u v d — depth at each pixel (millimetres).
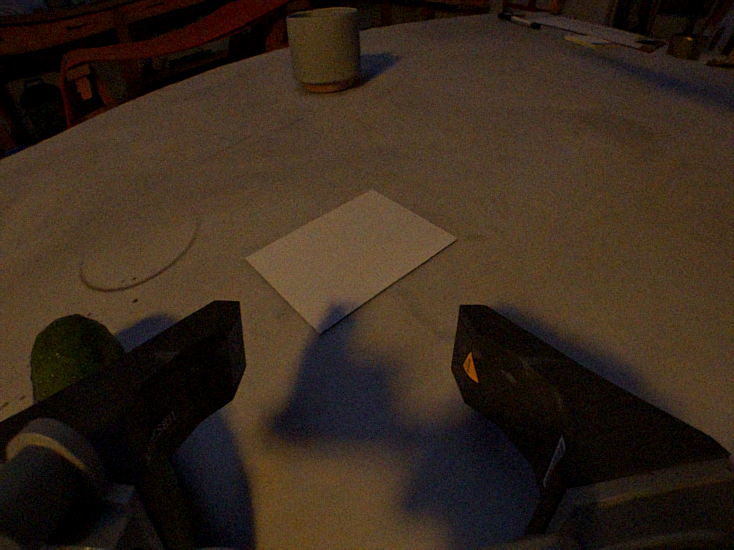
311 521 129
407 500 133
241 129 371
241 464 145
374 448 148
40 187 340
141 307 207
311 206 265
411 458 145
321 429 155
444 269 216
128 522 50
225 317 116
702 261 210
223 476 141
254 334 191
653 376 159
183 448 149
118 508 52
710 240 224
